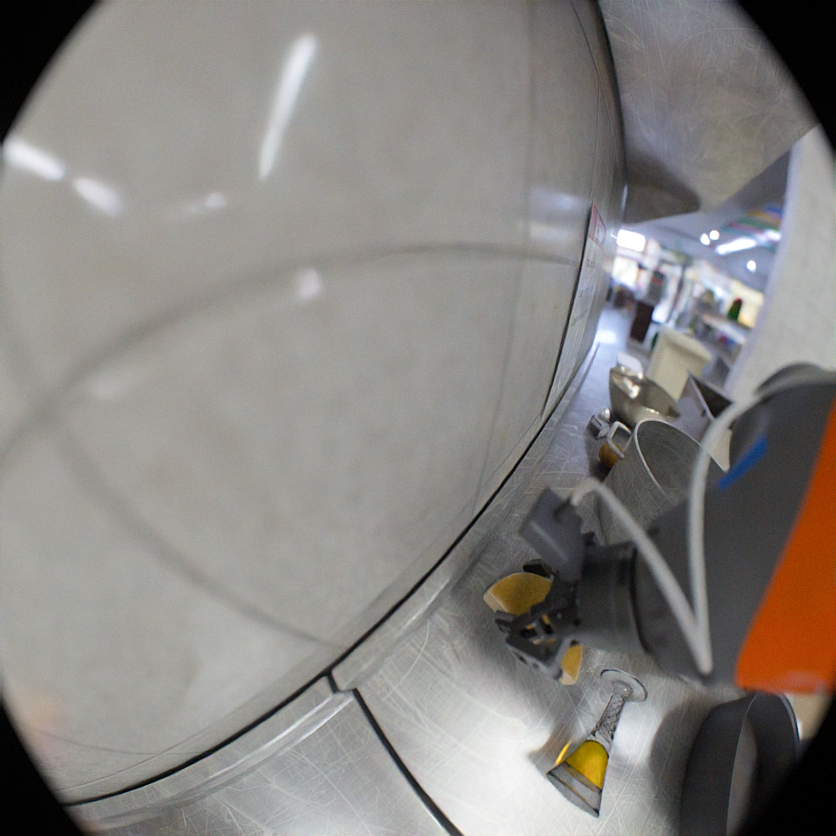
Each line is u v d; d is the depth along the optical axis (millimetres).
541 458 373
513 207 86
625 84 97
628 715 107
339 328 58
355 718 151
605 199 218
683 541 66
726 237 1982
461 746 131
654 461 291
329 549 94
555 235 131
